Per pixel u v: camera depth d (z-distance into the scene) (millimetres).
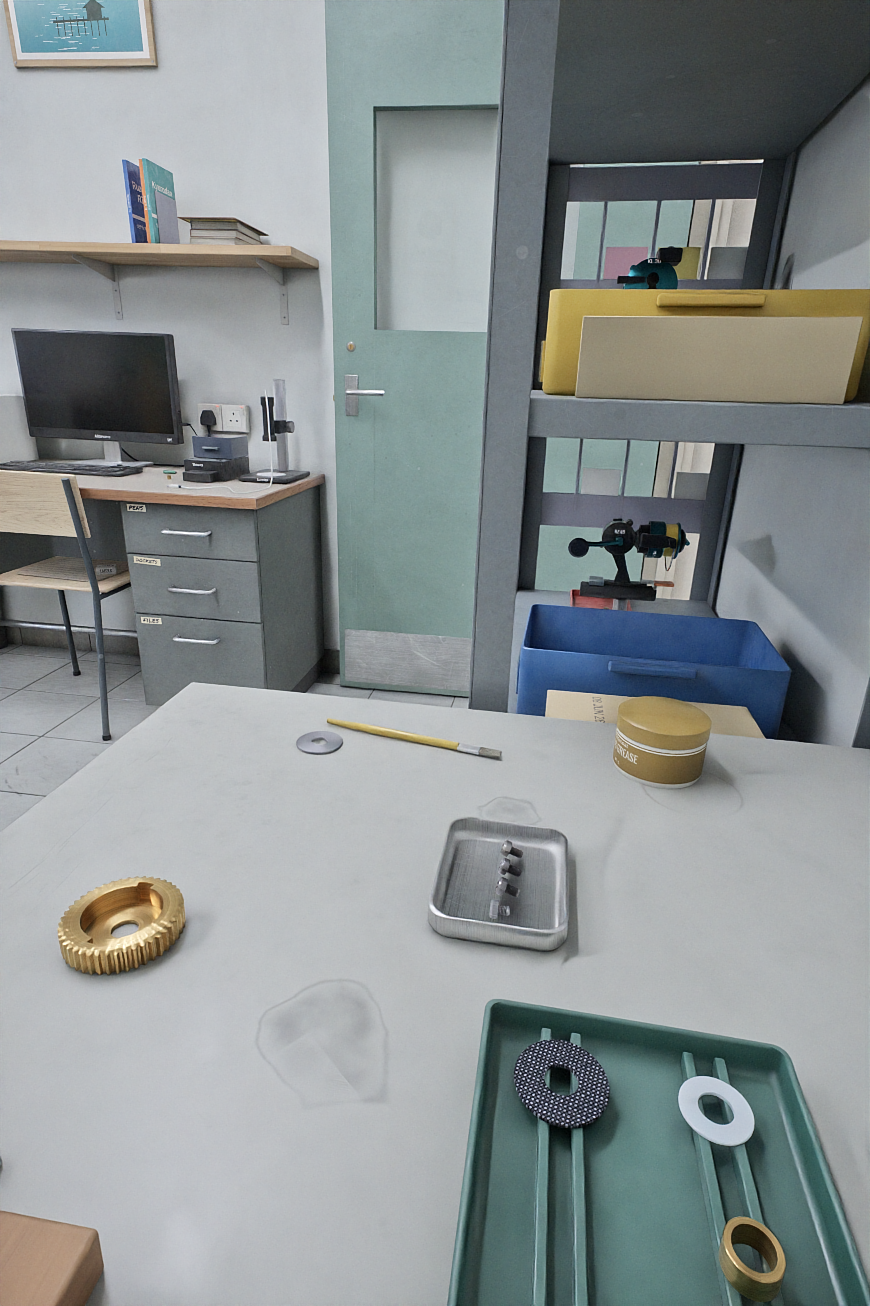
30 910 373
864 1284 216
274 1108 276
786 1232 240
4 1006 317
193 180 2266
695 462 2301
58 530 2071
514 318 525
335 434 2338
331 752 536
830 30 701
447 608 2486
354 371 2262
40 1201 245
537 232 505
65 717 2363
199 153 2238
